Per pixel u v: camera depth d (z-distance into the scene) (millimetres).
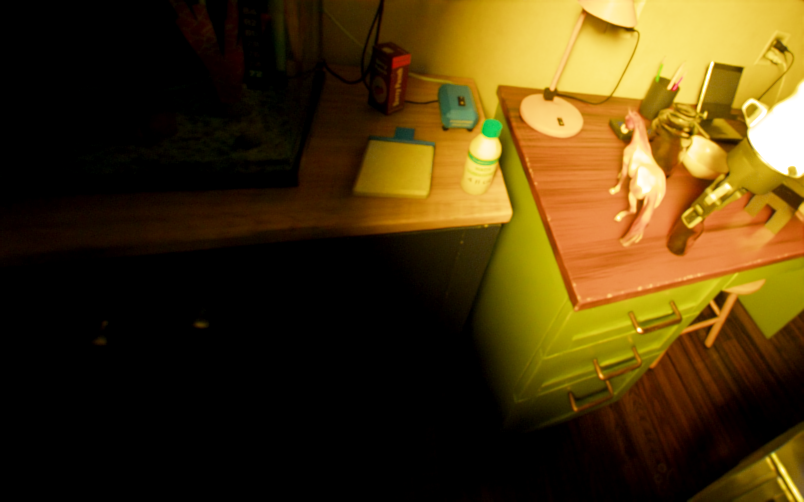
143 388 497
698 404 1163
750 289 1046
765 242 740
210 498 709
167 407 539
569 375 722
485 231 572
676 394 1165
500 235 830
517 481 876
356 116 622
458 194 561
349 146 564
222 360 523
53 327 400
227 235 406
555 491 884
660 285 568
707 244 676
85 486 587
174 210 407
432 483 826
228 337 509
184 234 391
